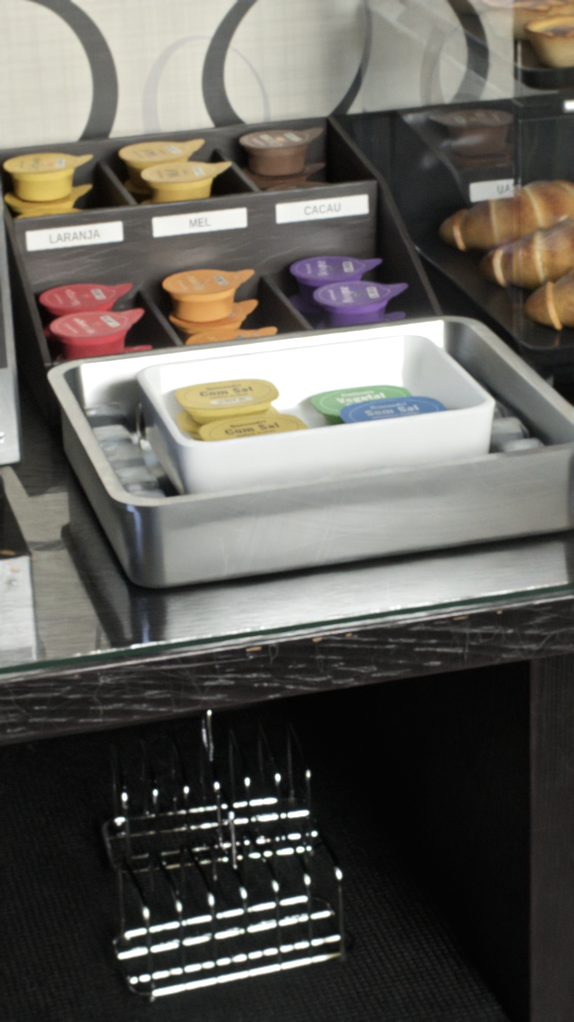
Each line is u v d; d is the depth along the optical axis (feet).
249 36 5.781
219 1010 5.112
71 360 4.954
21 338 5.223
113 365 4.826
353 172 5.594
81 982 5.224
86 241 5.286
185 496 4.185
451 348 4.992
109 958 5.304
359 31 5.845
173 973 5.204
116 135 5.787
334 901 5.479
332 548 4.292
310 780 5.571
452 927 5.367
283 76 5.838
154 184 5.366
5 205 5.301
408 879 5.552
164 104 5.789
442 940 5.321
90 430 4.485
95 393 4.838
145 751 5.622
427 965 5.236
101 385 4.835
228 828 5.786
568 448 4.322
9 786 6.007
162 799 5.922
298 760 6.074
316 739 6.169
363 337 4.940
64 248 5.281
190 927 5.404
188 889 5.547
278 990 5.171
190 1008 5.122
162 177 5.374
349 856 5.652
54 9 5.640
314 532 4.271
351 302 5.123
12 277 5.232
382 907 5.450
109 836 5.719
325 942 5.295
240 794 5.930
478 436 4.447
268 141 5.624
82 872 5.630
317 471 4.391
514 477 4.332
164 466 4.552
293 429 4.472
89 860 5.677
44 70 5.686
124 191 5.400
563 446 4.331
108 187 5.541
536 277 5.415
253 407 4.614
